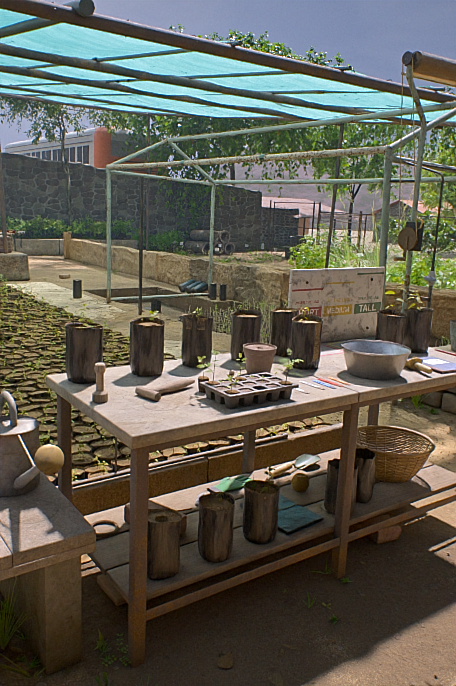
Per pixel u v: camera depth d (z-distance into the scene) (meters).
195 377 2.317
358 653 2.017
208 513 2.082
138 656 1.907
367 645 2.056
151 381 2.240
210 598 2.258
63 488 2.315
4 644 1.954
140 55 4.876
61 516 1.882
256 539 2.236
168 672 1.899
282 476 2.820
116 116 15.347
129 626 1.902
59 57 5.306
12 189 15.861
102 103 12.065
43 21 3.710
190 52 4.435
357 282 3.086
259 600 2.262
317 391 2.205
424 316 2.842
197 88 6.138
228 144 18.688
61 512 1.906
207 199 19.266
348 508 2.358
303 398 2.116
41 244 15.438
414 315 2.855
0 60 6.099
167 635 2.056
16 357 4.641
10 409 1.979
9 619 1.991
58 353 4.923
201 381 2.118
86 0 3.255
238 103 7.826
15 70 6.898
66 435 2.280
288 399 2.098
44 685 1.833
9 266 10.418
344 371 2.502
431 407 4.606
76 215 16.946
